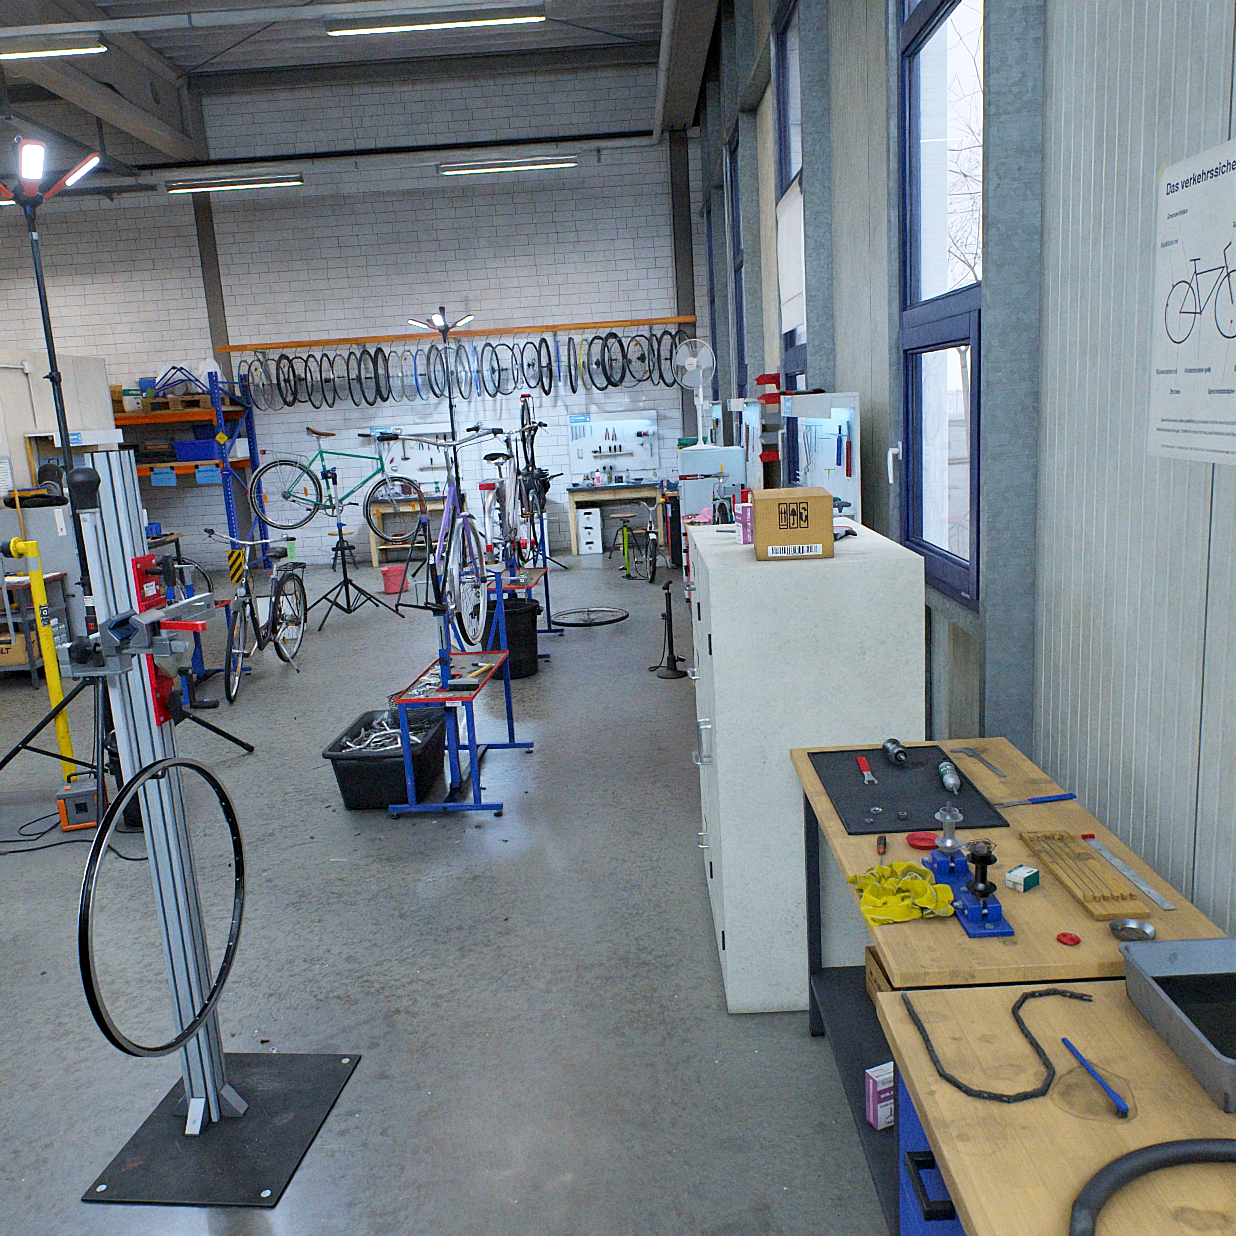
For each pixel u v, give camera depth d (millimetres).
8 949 3922
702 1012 3241
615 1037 3141
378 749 5172
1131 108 2338
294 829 4914
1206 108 2041
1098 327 2561
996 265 2899
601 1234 2396
